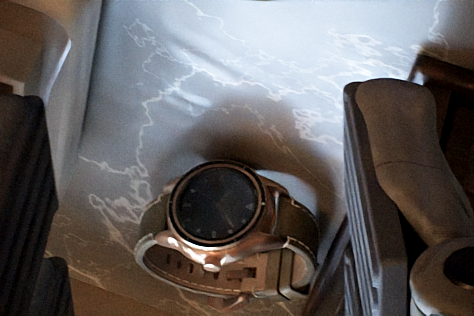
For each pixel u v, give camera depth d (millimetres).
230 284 565
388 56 453
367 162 181
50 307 207
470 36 434
